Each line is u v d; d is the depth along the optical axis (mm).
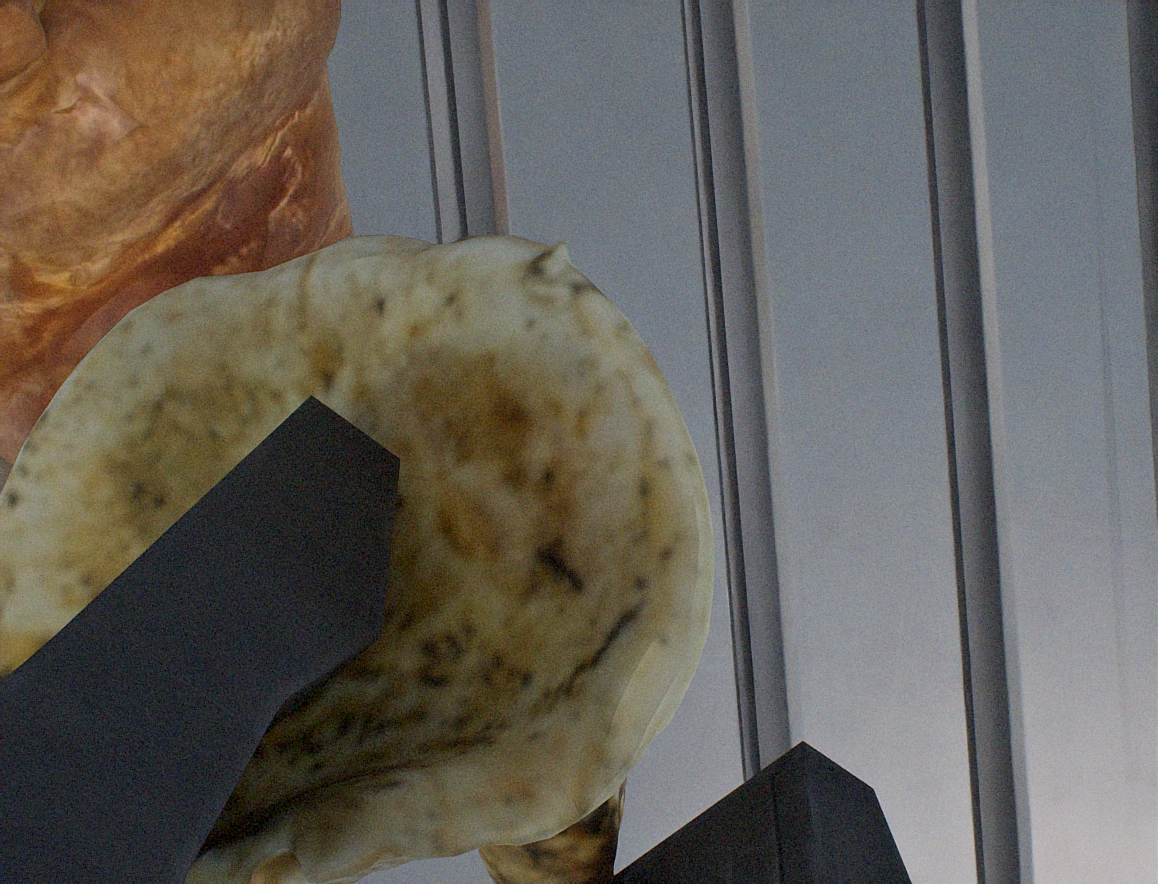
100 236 222
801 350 318
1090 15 339
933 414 329
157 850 122
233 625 139
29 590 177
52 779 119
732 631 316
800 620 320
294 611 144
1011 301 335
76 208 218
